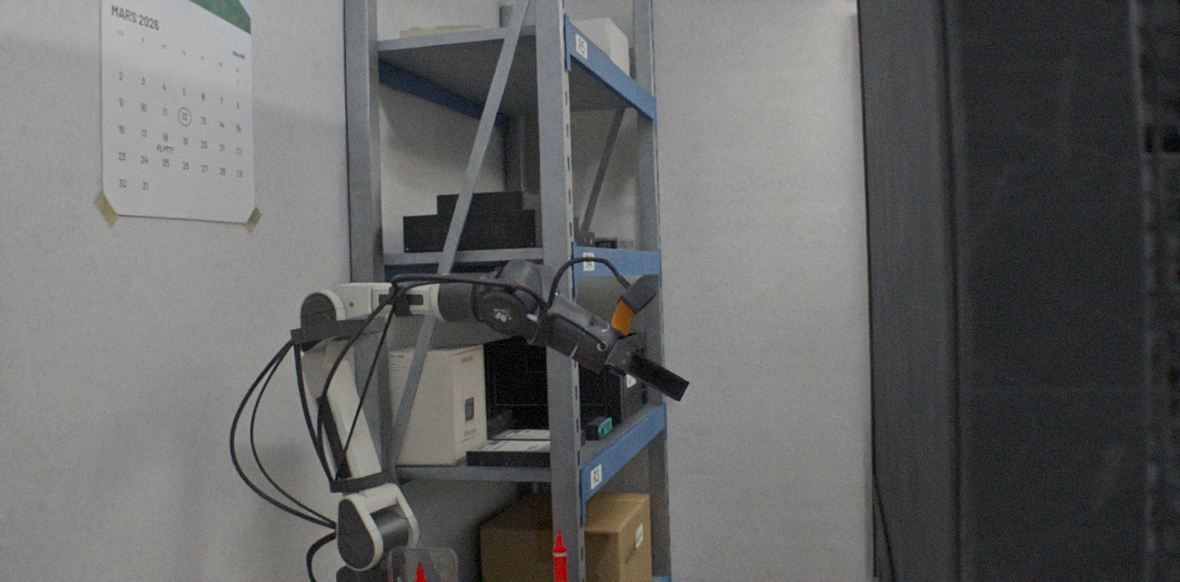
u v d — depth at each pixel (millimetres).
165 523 1124
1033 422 366
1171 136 393
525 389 2046
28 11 933
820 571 2301
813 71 2280
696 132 2345
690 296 2357
